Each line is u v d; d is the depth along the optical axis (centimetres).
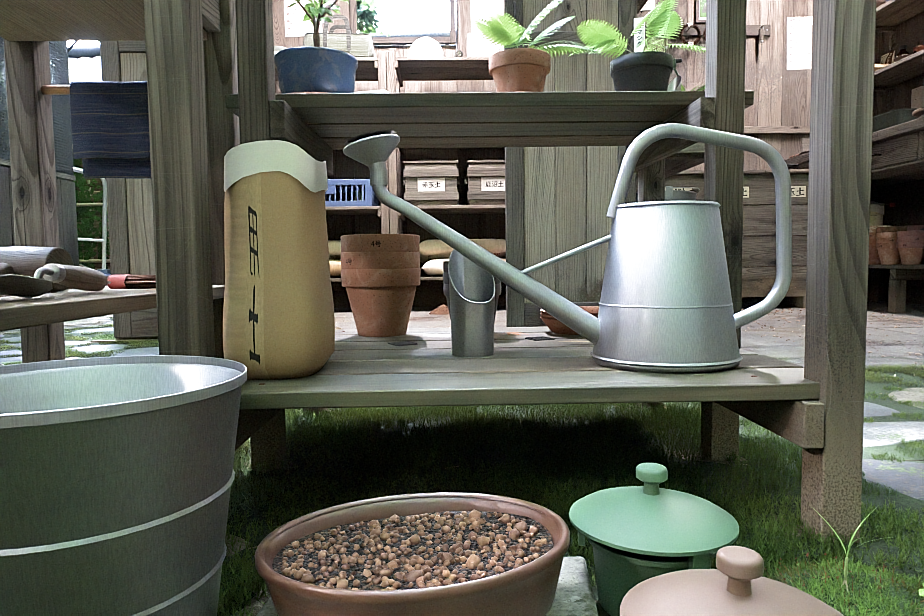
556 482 70.9
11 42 100.7
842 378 55.7
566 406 109.9
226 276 61.3
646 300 63.2
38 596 32.1
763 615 30.7
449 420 102.9
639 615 32.7
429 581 36.6
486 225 380.9
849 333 55.4
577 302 221.3
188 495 36.4
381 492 68.0
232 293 60.1
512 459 80.8
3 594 31.7
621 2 214.7
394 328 97.2
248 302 59.7
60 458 31.3
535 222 219.9
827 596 41.7
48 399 46.8
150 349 195.9
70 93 102.3
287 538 44.0
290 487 72.6
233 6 102.8
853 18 53.6
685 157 230.9
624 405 110.1
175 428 34.9
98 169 105.1
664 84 93.2
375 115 85.3
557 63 216.5
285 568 39.5
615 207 67.5
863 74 54.0
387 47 372.8
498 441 87.8
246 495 70.3
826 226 55.2
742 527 58.0
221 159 102.6
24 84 101.1
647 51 91.1
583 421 99.2
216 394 37.0
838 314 55.3
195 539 37.5
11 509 31.0
